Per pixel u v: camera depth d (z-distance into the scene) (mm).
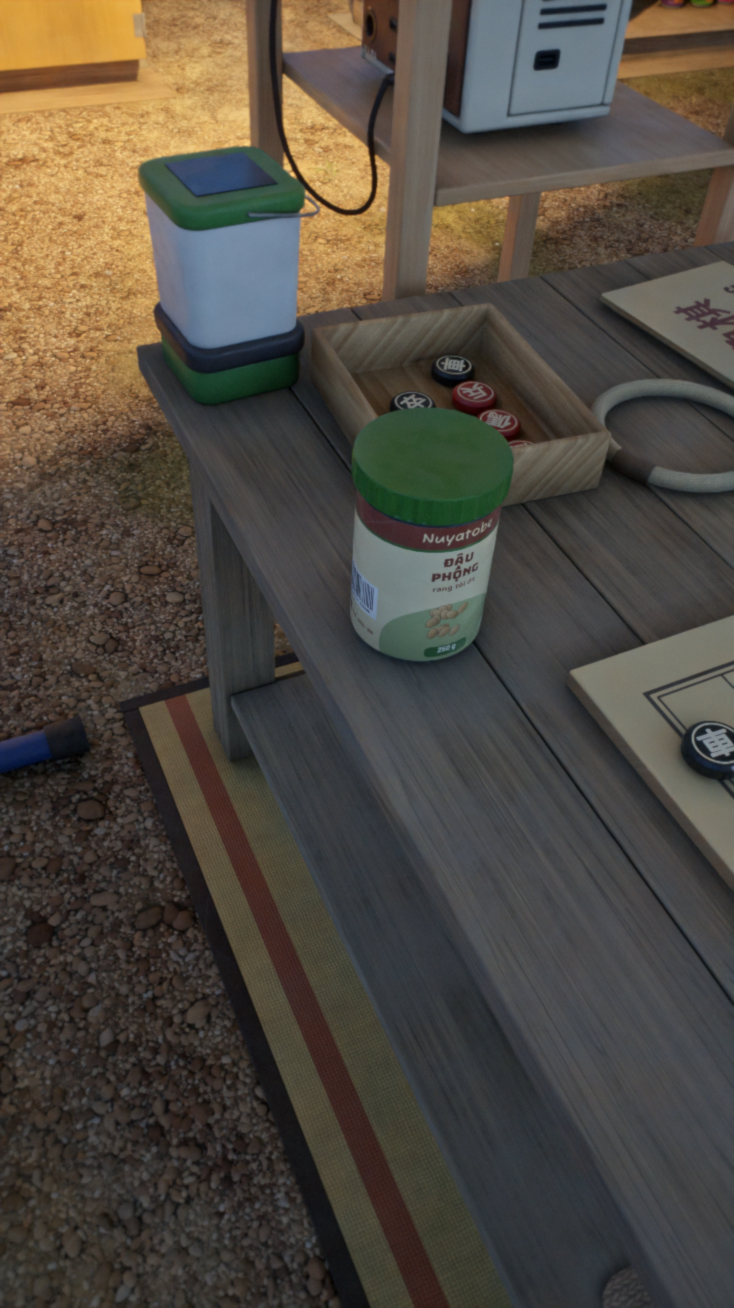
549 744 574
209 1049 917
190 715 1182
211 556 925
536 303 940
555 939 489
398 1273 796
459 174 967
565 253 2099
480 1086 786
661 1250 397
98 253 2000
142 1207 825
